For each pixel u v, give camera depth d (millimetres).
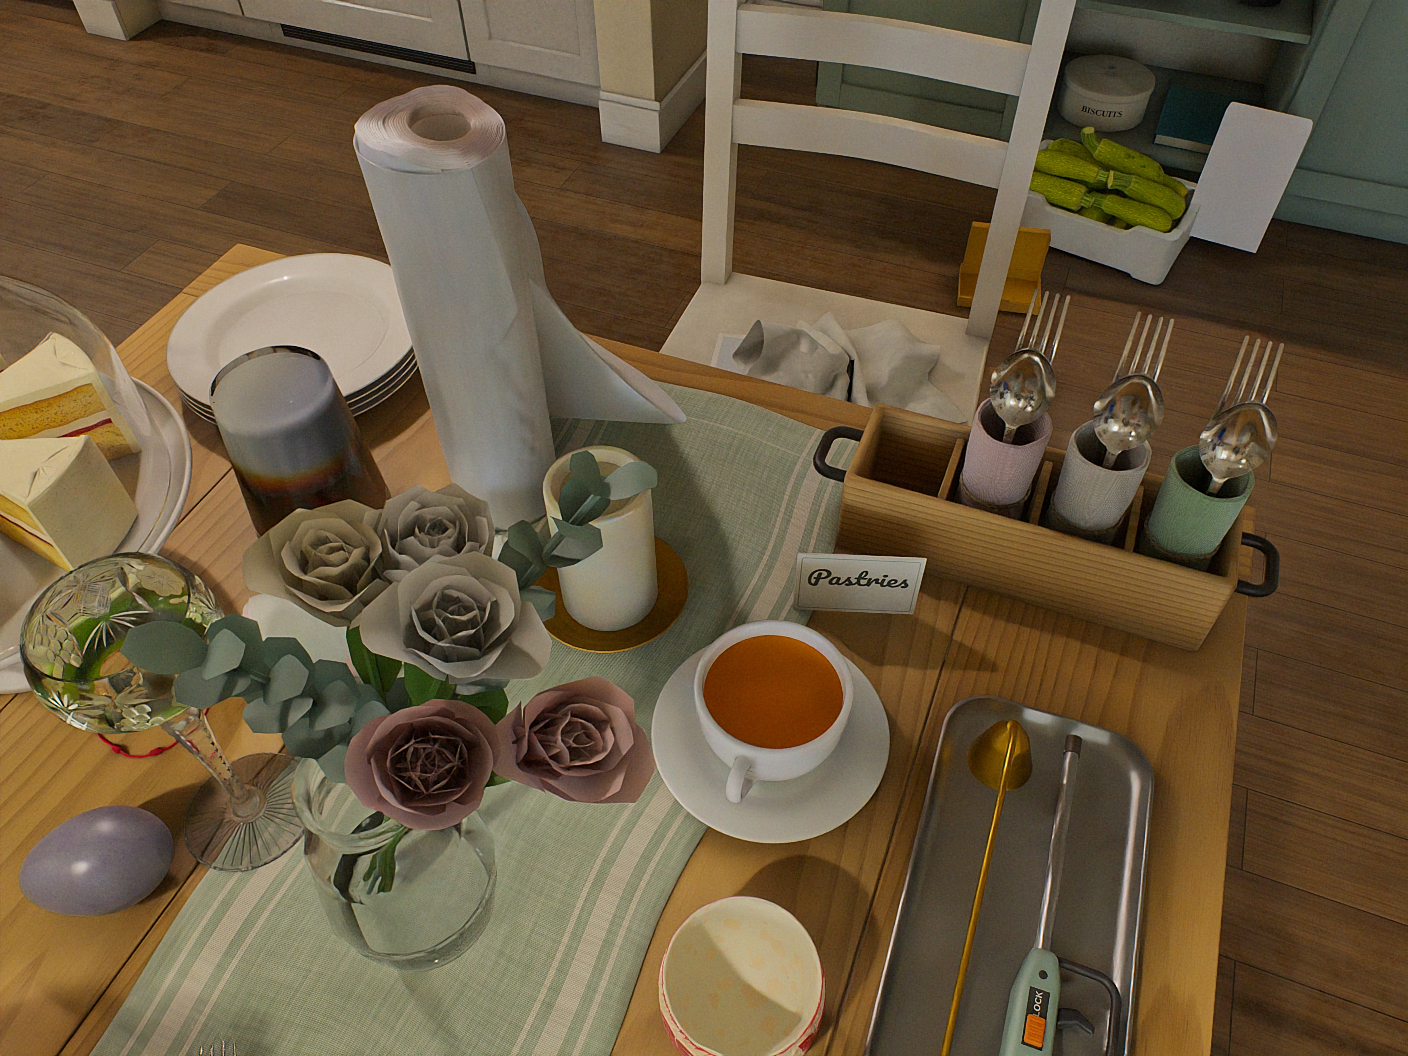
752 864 632
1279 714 1554
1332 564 1737
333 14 2703
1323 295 2200
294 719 365
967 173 1278
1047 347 2093
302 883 623
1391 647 1631
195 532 801
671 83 2544
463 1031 571
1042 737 683
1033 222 2283
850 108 2514
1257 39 2496
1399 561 1741
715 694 636
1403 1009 1288
